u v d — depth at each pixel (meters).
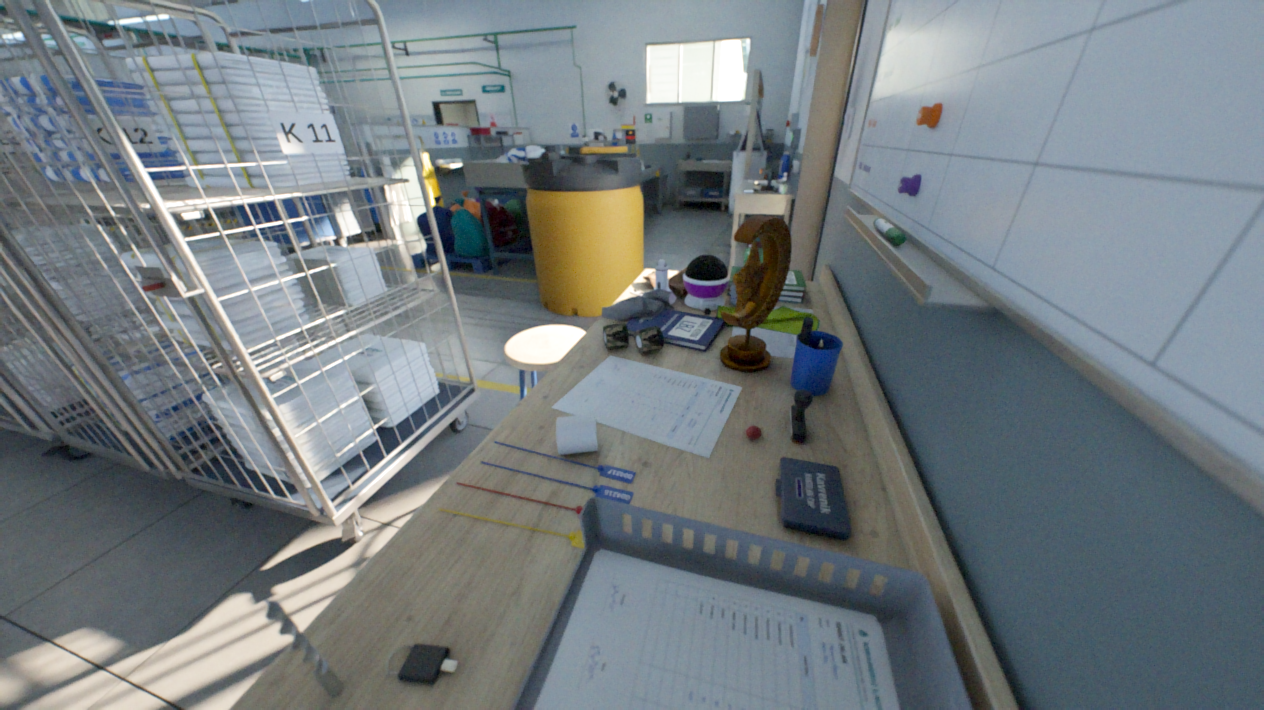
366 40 8.860
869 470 0.572
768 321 1.019
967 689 0.320
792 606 0.401
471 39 8.255
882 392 0.642
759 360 0.819
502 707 0.338
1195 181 0.214
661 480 0.559
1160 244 0.228
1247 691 0.177
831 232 1.366
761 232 0.692
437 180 6.433
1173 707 0.205
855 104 1.229
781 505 0.504
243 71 1.104
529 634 0.387
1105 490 0.256
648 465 0.585
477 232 4.245
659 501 0.527
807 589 0.418
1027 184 0.352
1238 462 0.178
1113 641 0.239
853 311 0.942
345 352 1.768
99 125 1.270
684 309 1.110
